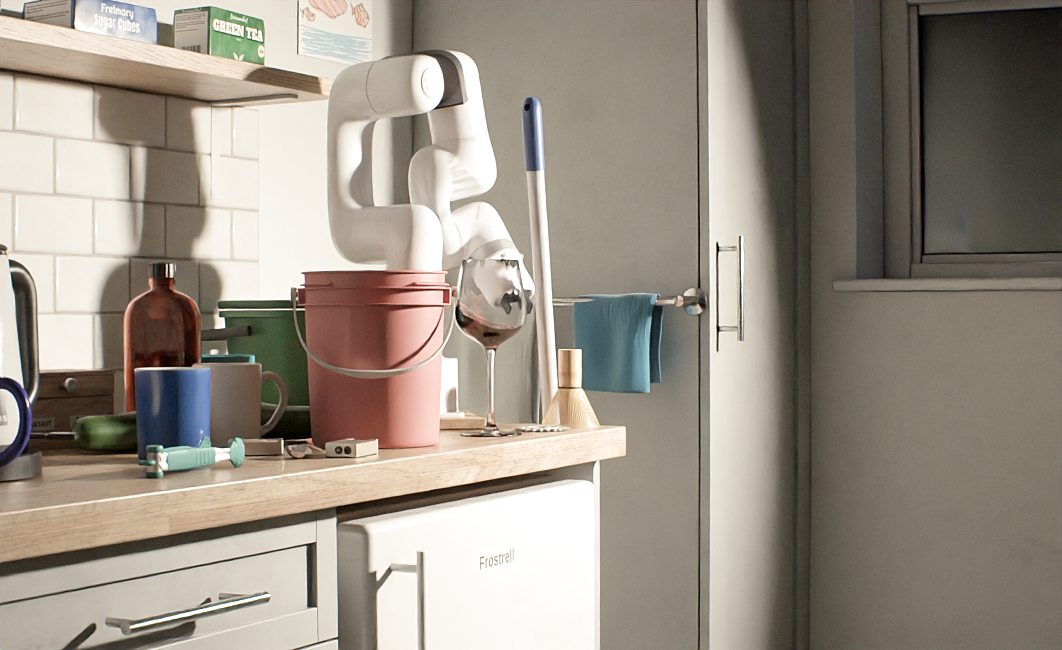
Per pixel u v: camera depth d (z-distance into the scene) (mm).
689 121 2746
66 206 2224
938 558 3073
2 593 1355
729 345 2832
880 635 3126
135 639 1511
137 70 2163
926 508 3082
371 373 1908
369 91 2311
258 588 1674
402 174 2969
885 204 3283
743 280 2746
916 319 3086
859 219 3153
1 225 2118
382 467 1785
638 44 2786
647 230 2784
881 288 3082
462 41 2942
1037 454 2985
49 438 1583
